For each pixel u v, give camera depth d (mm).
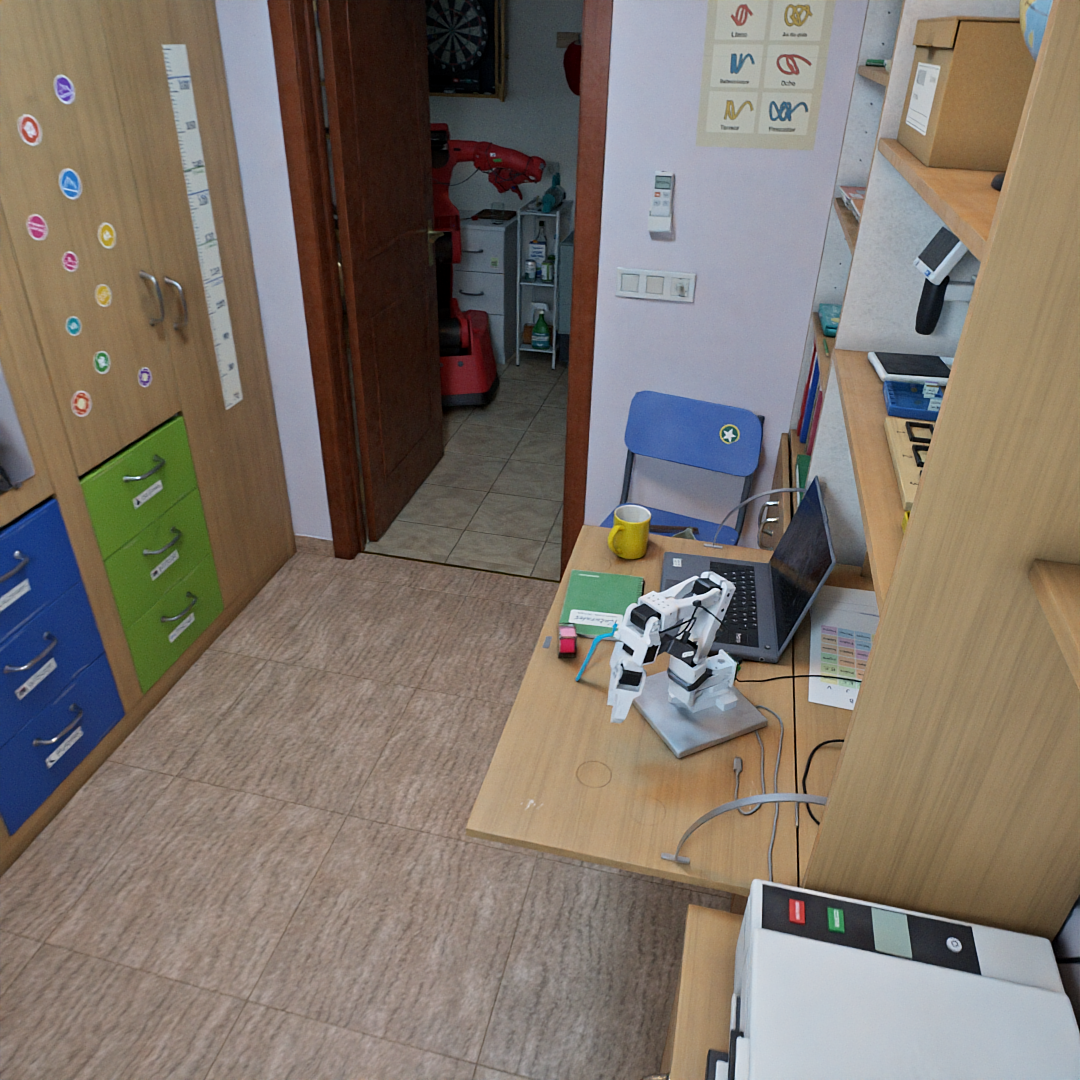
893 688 915
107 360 2078
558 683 1484
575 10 4341
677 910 1935
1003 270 684
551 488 3691
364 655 2697
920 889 1057
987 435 755
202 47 2254
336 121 2502
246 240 2591
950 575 832
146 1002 1725
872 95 2008
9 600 1880
